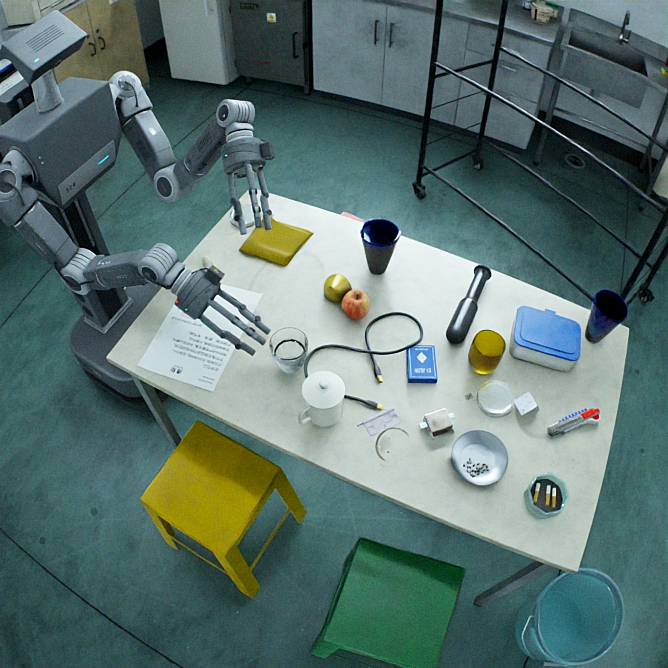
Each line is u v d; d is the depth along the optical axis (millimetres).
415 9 2424
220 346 1264
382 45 2725
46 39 927
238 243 1457
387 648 1141
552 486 1052
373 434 1137
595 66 2219
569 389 1195
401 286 1367
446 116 2932
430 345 1242
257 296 1348
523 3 2465
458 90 2750
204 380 1212
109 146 1281
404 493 1064
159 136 1324
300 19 2785
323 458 1108
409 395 1191
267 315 1316
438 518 1034
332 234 1473
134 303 1975
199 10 2900
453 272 1396
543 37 2230
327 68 3019
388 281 1376
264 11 2825
